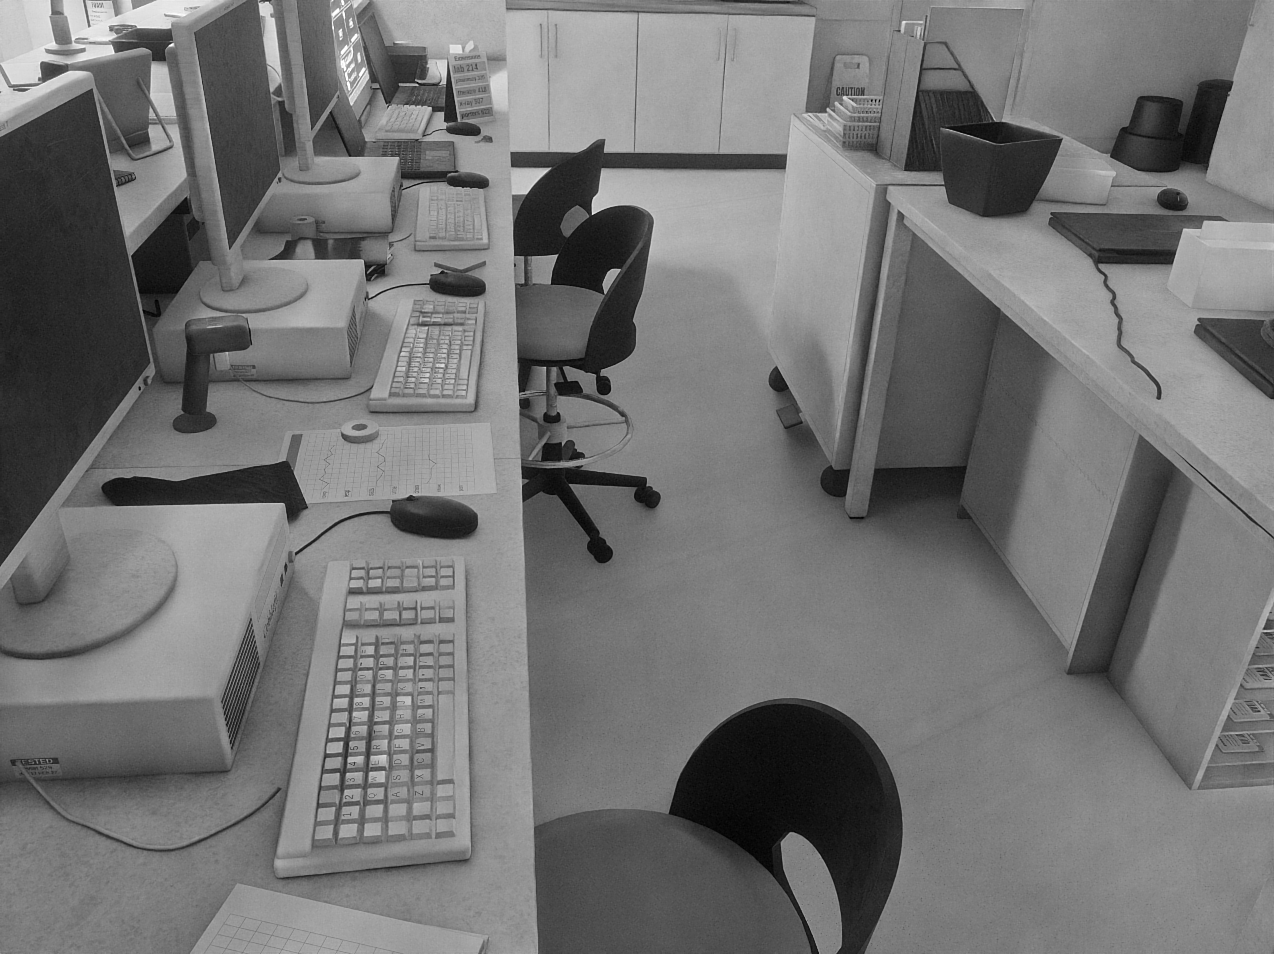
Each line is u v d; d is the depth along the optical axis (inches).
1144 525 86.47
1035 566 98.98
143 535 44.41
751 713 45.70
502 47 177.94
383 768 37.60
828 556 108.82
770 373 141.29
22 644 38.11
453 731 39.45
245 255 87.80
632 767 82.33
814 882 73.55
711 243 198.83
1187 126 272.19
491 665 44.11
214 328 58.64
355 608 45.29
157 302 71.82
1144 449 82.71
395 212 97.66
